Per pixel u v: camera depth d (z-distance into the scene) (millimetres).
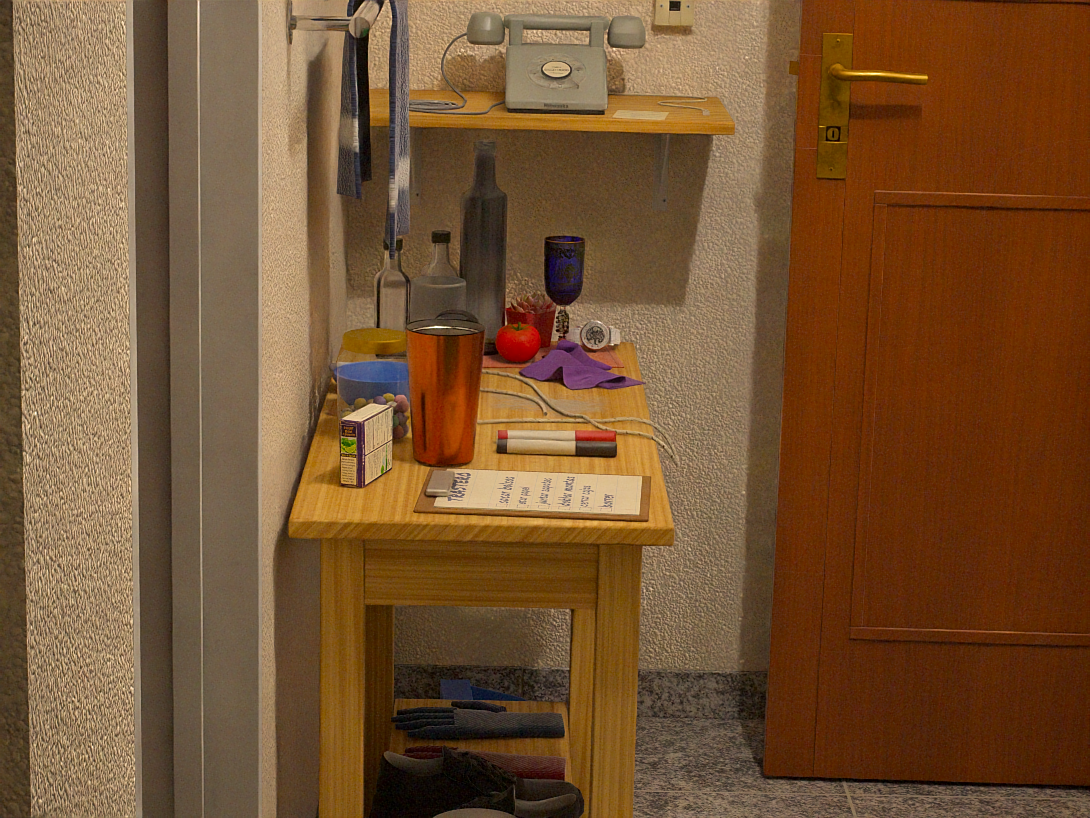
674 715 3942
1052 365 3548
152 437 2427
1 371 1204
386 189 3756
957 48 3449
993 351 3546
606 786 2699
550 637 3922
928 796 3661
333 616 2651
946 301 3530
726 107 3734
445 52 3621
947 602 3633
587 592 2657
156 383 2415
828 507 3603
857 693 3668
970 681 3660
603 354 3359
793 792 3663
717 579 3904
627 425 3006
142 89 2349
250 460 2434
